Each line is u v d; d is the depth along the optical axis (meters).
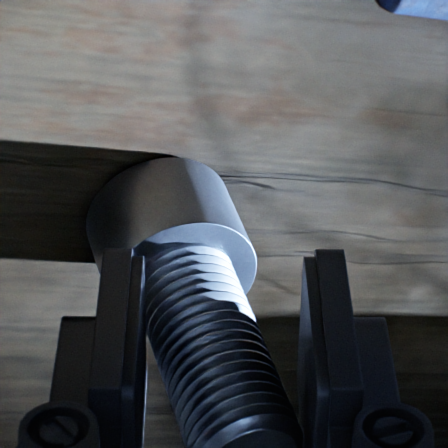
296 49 0.257
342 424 0.210
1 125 0.249
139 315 0.224
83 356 0.224
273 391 0.232
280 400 0.231
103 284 0.227
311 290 0.229
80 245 0.275
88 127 0.255
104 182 0.265
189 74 0.253
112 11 0.239
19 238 0.268
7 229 0.266
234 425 0.223
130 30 0.243
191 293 0.246
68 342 0.227
